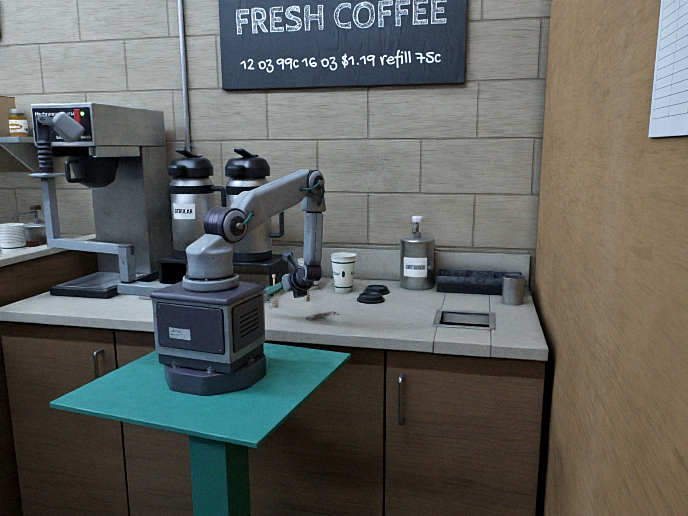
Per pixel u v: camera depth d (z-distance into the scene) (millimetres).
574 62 1395
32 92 2506
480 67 2076
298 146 2282
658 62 697
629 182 829
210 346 1240
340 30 2142
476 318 1819
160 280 2137
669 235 645
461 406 1601
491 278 2034
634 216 795
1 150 2596
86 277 2198
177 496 1877
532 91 2052
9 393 1955
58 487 1984
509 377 1555
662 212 673
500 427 1587
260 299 1332
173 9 2294
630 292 800
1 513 2025
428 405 1622
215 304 1215
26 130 2368
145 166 2200
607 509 881
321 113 2237
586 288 1124
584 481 1067
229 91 2304
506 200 2141
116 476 1918
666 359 638
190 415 1157
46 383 1912
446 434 1626
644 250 740
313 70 2192
